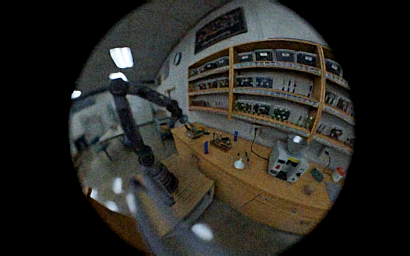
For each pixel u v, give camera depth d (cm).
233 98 62.4
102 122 145.1
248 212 42.2
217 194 70.6
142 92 20.5
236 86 61.4
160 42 81.3
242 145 67.6
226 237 27.8
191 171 58.0
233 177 39.1
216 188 65.1
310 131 24.1
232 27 34.5
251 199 35.4
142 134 258.2
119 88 11.8
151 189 8.3
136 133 22.4
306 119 30.3
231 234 30.9
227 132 94.0
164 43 89.9
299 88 28.2
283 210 17.5
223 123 94.0
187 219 43.4
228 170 42.2
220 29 42.5
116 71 87.0
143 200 24.3
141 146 24.7
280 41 16.4
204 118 116.1
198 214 51.0
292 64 19.9
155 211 21.1
